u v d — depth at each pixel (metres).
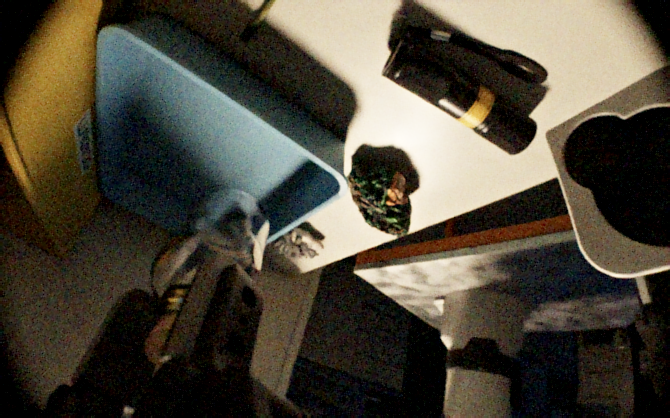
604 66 0.161
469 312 0.568
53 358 0.352
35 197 0.201
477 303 0.566
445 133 0.235
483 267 0.504
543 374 3.641
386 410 4.565
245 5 0.186
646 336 0.116
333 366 2.072
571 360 3.586
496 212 1.675
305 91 0.233
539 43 0.164
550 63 0.171
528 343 3.370
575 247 0.401
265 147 0.294
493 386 0.496
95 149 0.289
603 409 1.099
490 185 0.268
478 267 0.508
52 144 0.200
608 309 0.523
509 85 0.190
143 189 0.403
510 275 0.505
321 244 0.422
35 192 0.207
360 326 2.293
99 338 0.093
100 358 0.089
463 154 0.247
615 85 0.168
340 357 2.123
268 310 0.545
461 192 0.284
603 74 0.165
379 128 0.246
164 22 0.192
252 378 0.055
